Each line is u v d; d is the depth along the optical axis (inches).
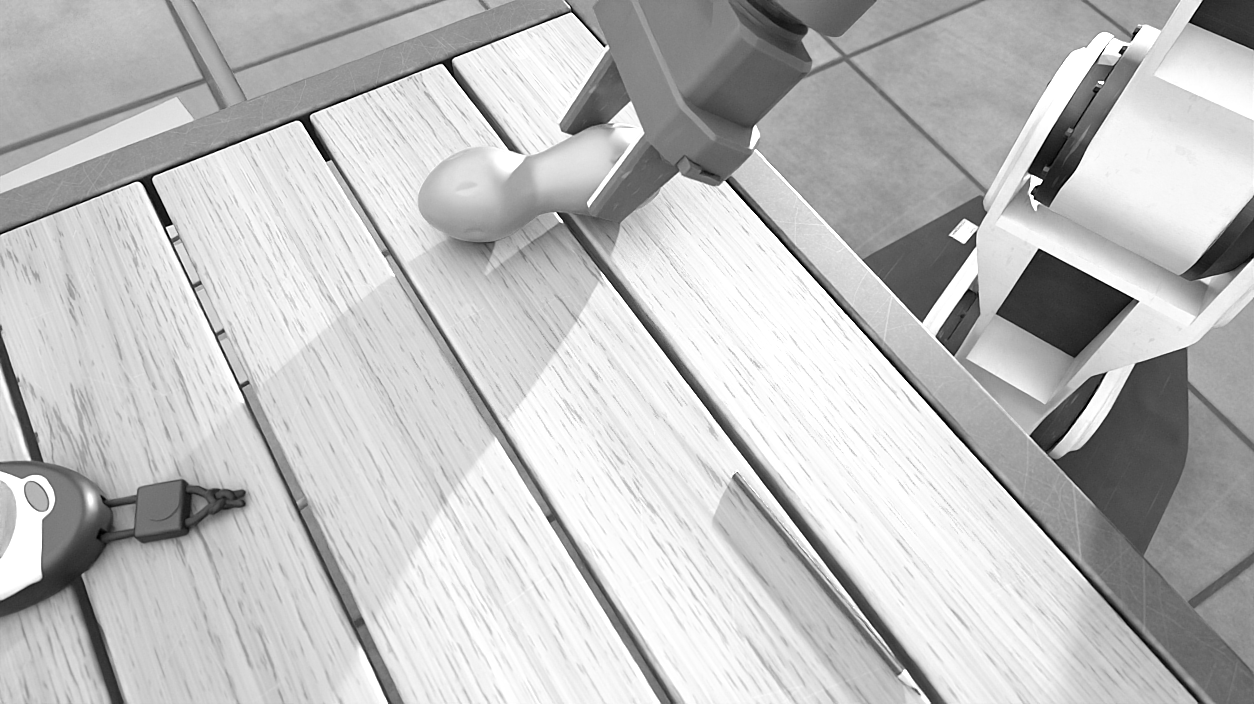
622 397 17.18
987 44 65.87
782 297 18.46
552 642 14.79
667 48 15.81
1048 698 14.47
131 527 15.62
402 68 21.75
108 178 19.73
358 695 14.26
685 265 18.84
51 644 14.58
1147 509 39.89
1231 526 46.71
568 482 16.25
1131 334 28.13
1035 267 30.78
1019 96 63.08
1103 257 27.79
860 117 61.74
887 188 58.39
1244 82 22.11
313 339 17.73
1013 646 14.88
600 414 16.98
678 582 15.34
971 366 34.95
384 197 19.64
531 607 15.08
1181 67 22.40
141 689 14.24
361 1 66.85
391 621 14.91
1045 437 35.88
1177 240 24.73
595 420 16.91
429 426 16.79
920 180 58.82
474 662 14.59
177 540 15.51
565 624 14.94
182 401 16.91
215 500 15.61
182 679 14.33
